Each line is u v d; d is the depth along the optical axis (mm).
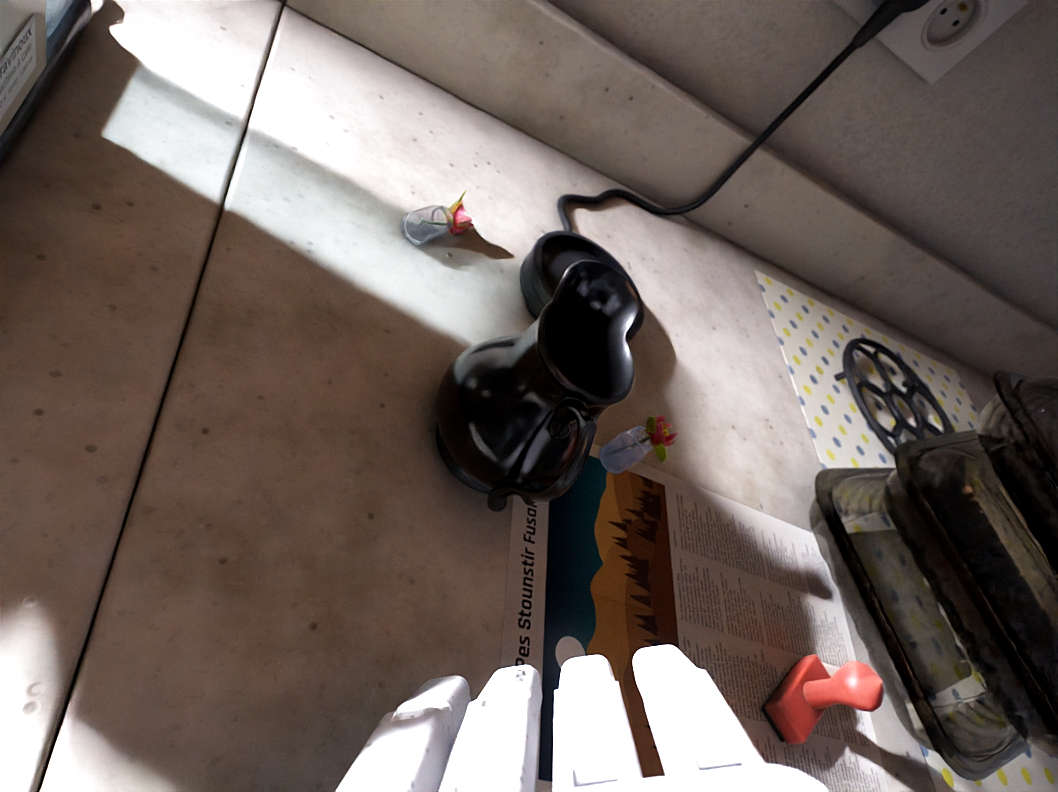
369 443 342
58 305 292
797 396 626
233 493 291
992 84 604
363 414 349
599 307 332
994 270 818
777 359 642
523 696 142
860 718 442
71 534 251
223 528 282
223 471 294
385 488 334
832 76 588
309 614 283
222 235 358
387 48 525
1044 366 969
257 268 360
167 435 289
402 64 536
